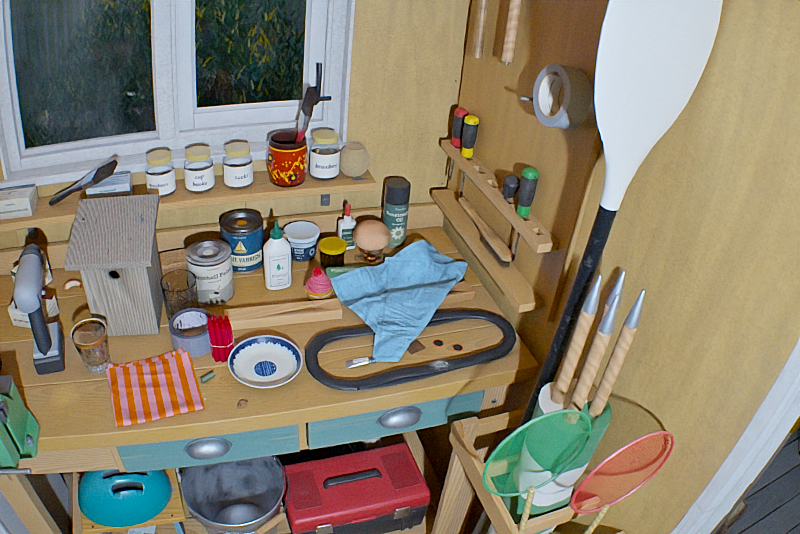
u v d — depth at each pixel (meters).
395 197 1.521
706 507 0.812
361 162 1.453
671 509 0.895
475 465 1.155
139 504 1.303
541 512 1.086
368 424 1.241
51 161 1.294
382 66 1.427
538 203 1.216
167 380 1.119
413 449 1.944
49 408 1.005
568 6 1.011
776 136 0.647
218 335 1.148
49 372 1.077
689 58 0.716
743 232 0.728
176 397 1.085
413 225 1.688
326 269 1.454
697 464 0.837
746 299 0.732
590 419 0.976
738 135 0.712
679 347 0.876
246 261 1.432
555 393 0.997
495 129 1.351
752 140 0.689
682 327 0.867
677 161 0.840
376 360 1.241
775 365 0.683
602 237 0.872
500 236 1.392
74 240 1.091
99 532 1.282
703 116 0.771
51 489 1.553
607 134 0.759
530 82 1.181
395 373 1.193
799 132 0.608
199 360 1.185
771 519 1.865
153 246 1.129
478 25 1.280
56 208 1.249
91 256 1.072
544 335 1.281
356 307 1.359
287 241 1.369
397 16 1.364
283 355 1.212
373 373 1.211
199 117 1.406
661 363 0.921
